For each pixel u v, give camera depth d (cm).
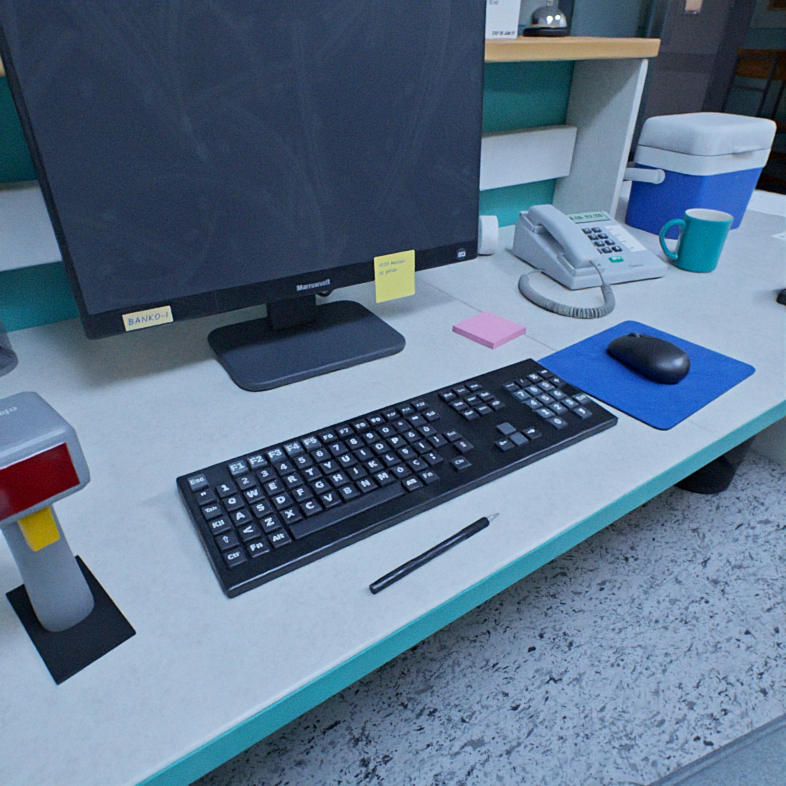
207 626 42.9
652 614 130.6
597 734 108.4
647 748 106.3
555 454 60.5
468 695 114.5
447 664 120.0
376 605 44.5
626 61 110.3
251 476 53.6
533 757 104.9
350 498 52.1
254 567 45.9
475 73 72.7
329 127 65.9
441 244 80.3
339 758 104.4
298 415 66.1
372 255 75.4
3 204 72.4
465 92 73.0
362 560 48.3
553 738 107.7
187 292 65.0
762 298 96.0
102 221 57.9
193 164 60.1
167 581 46.3
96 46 52.2
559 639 125.1
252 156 62.9
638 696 114.6
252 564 46.2
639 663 120.5
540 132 116.9
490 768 103.2
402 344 78.4
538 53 92.5
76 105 53.1
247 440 62.0
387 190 72.8
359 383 72.1
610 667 119.7
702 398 69.1
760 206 145.0
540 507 53.8
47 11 49.6
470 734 108.2
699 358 77.5
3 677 39.4
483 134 112.0
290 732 108.2
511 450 58.8
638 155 122.8
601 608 131.9
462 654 121.9
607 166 120.2
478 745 106.5
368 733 108.1
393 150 71.1
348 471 54.7
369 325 82.8
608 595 134.9
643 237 123.4
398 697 114.0
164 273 62.9
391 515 51.0
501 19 92.0
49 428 31.1
